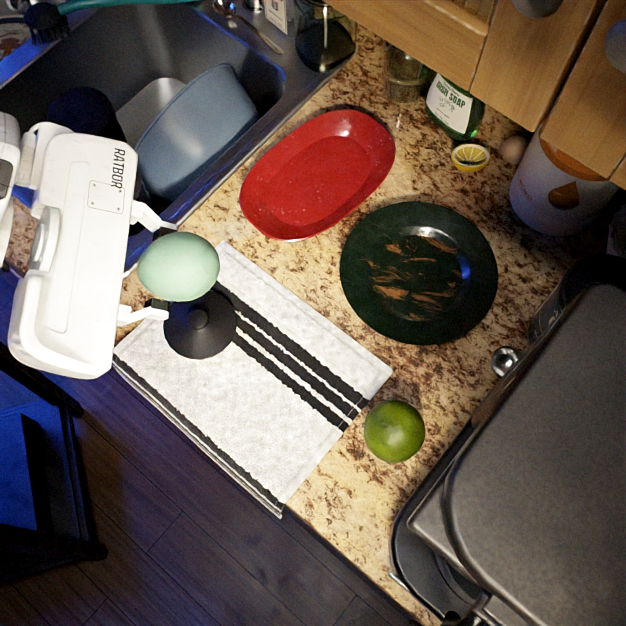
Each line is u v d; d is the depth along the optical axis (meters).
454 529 0.462
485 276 0.886
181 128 0.986
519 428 0.487
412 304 0.885
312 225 0.925
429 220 0.920
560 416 0.490
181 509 1.683
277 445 0.818
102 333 0.543
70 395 1.794
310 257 0.917
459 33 0.480
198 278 0.560
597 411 0.491
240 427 0.826
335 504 0.796
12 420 1.516
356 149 0.975
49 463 1.580
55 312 0.528
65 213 0.546
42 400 1.651
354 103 1.012
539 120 0.492
